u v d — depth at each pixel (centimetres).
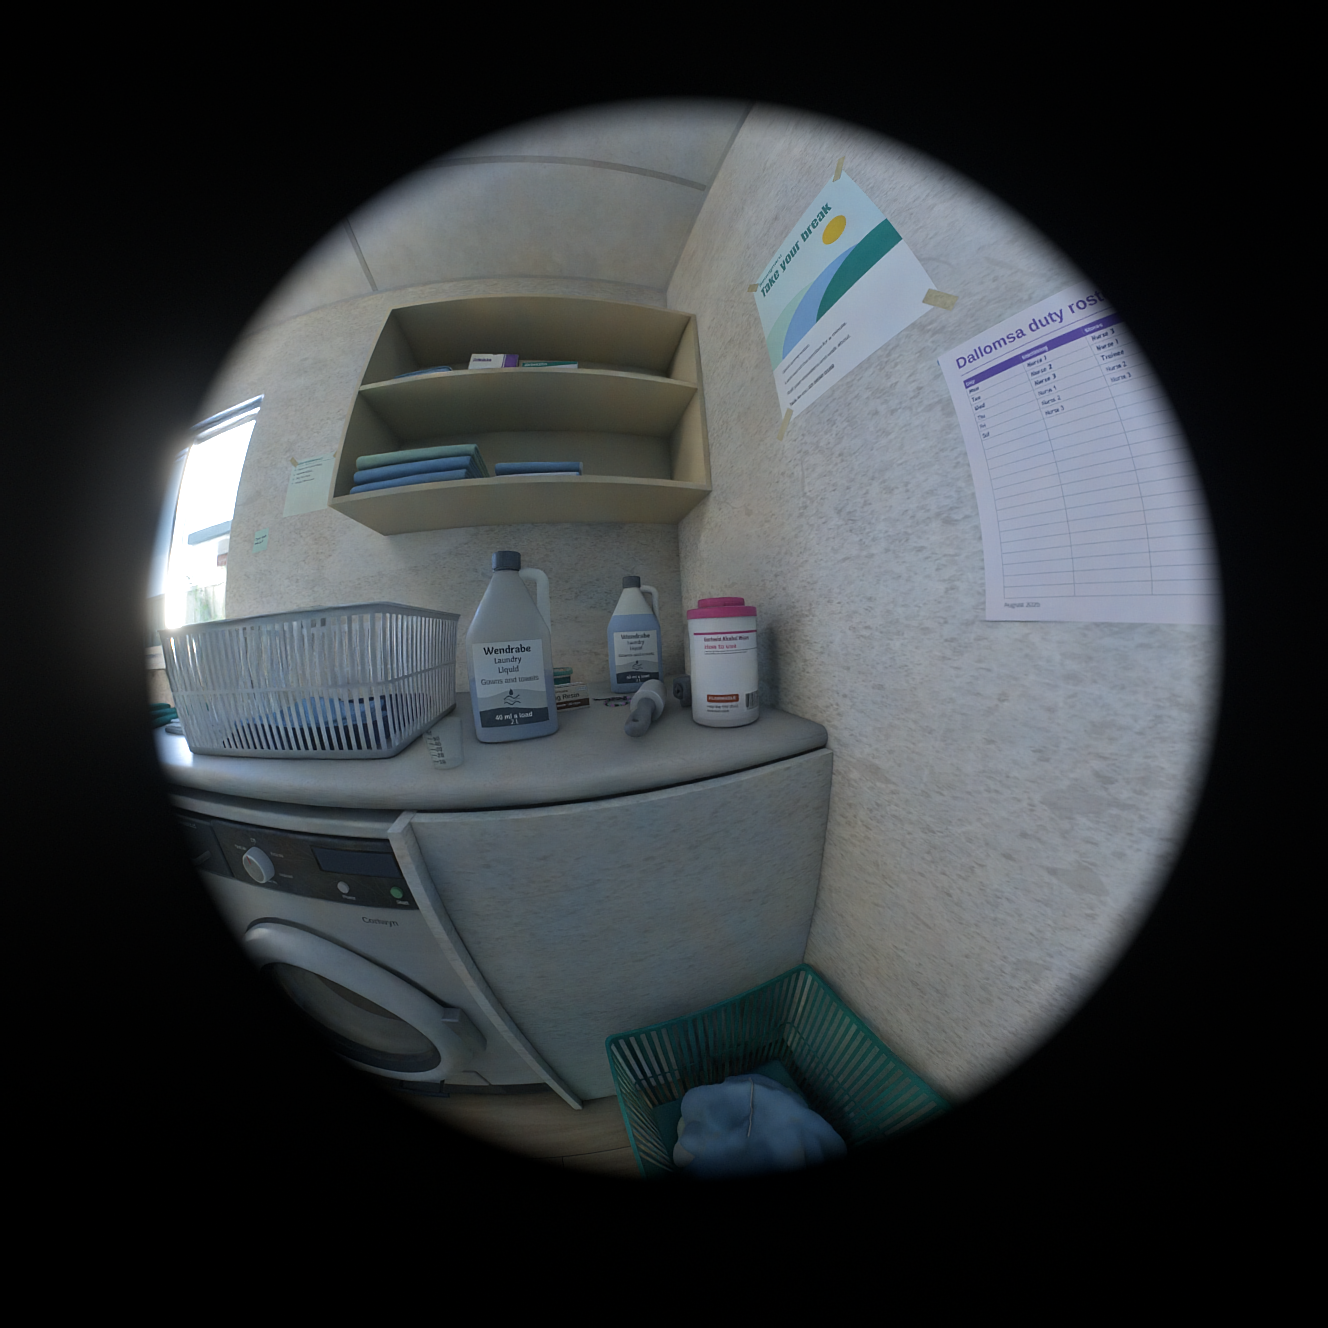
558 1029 26.6
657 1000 31.9
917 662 27.7
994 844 17.8
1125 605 9.5
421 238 38.3
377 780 23.9
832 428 34.4
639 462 90.1
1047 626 15.4
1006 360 13.0
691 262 65.1
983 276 10.8
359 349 53.2
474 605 76.9
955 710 23.5
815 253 26.1
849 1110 16.4
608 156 30.2
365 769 25.7
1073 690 13.4
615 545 89.6
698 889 33.4
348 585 62.6
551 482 58.5
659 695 49.2
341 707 41.0
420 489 48.9
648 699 48.1
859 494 32.6
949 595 23.8
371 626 27.7
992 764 19.5
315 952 14.3
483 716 38.2
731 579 65.5
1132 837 7.0
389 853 22.6
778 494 47.5
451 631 59.0
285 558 52.8
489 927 24.8
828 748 40.7
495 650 38.7
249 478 42.5
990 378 15.0
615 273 78.2
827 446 35.9
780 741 38.5
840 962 33.2
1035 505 14.9
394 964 21.0
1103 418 7.9
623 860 30.2
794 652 47.5
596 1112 24.0
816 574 41.5
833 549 38.0
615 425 82.7
